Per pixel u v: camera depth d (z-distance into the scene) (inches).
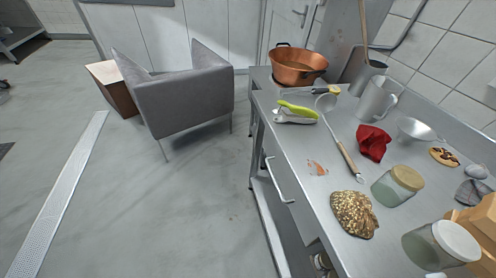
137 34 80.59
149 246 41.85
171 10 78.13
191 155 61.89
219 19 85.77
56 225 42.98
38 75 87.53
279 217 41.86
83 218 44.70
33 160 54.71
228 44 94.99
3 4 102.49
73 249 40.06
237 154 64.20
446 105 26.52
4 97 71.91
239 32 92.43
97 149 59.88
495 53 21.53
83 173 53.27
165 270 39.00
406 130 25.89
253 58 104.55
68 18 114.18
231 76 53.05
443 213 18.18
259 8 87.43
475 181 20.24
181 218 46.94
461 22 23.86
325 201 17.86
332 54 46.93
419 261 14.81
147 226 44.81
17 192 47.60
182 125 52.32
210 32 88.55
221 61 52.94
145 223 45.25
